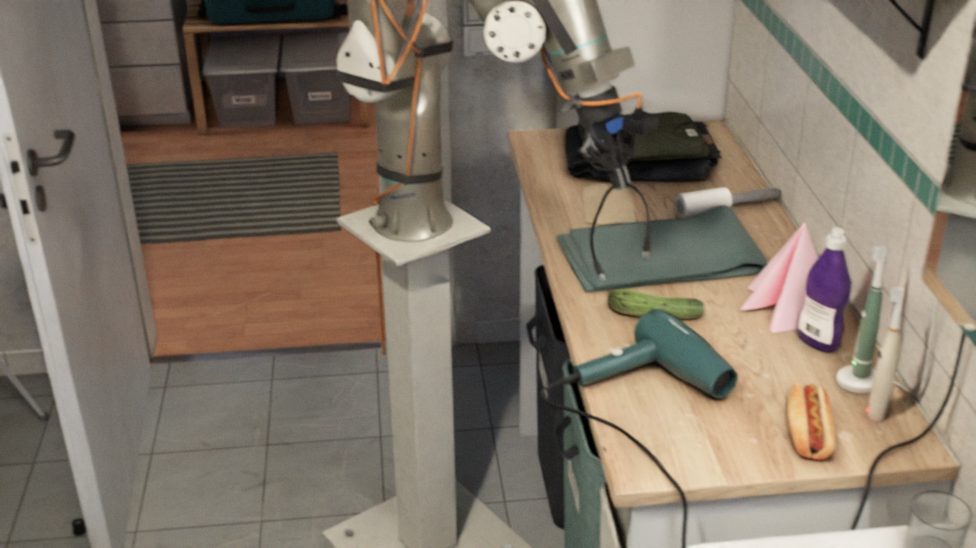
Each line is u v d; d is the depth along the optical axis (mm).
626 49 2011
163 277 3998
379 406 3400
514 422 3338
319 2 4727
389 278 2517
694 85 2847
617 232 2371
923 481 1813
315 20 4797
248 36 5205
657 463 1792
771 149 2578
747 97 2719
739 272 2272
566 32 1979
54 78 2596
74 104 2777
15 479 3134
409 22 2245
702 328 2121
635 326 2029
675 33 2774
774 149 2559
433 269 2483
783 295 2103
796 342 2084
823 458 1804
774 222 2453
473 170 3372
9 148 2250
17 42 2310
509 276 3566
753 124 2689
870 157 2067
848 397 1950
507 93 3265
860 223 2128
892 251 2002
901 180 1951
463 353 3623
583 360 2038
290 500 3065
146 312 3537
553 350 2706
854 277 2170
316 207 4410
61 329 2471
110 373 2933
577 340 2089
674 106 2869
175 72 4883
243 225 4292
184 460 3199
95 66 3099
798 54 2380
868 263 2104
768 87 2572
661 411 1918
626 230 2378
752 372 2008
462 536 2934
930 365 1889
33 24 2449
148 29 4779
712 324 2132
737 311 2168
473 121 3295
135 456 3170
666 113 2767
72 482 3124
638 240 2349
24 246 2344
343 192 4523
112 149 3221
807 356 2048
